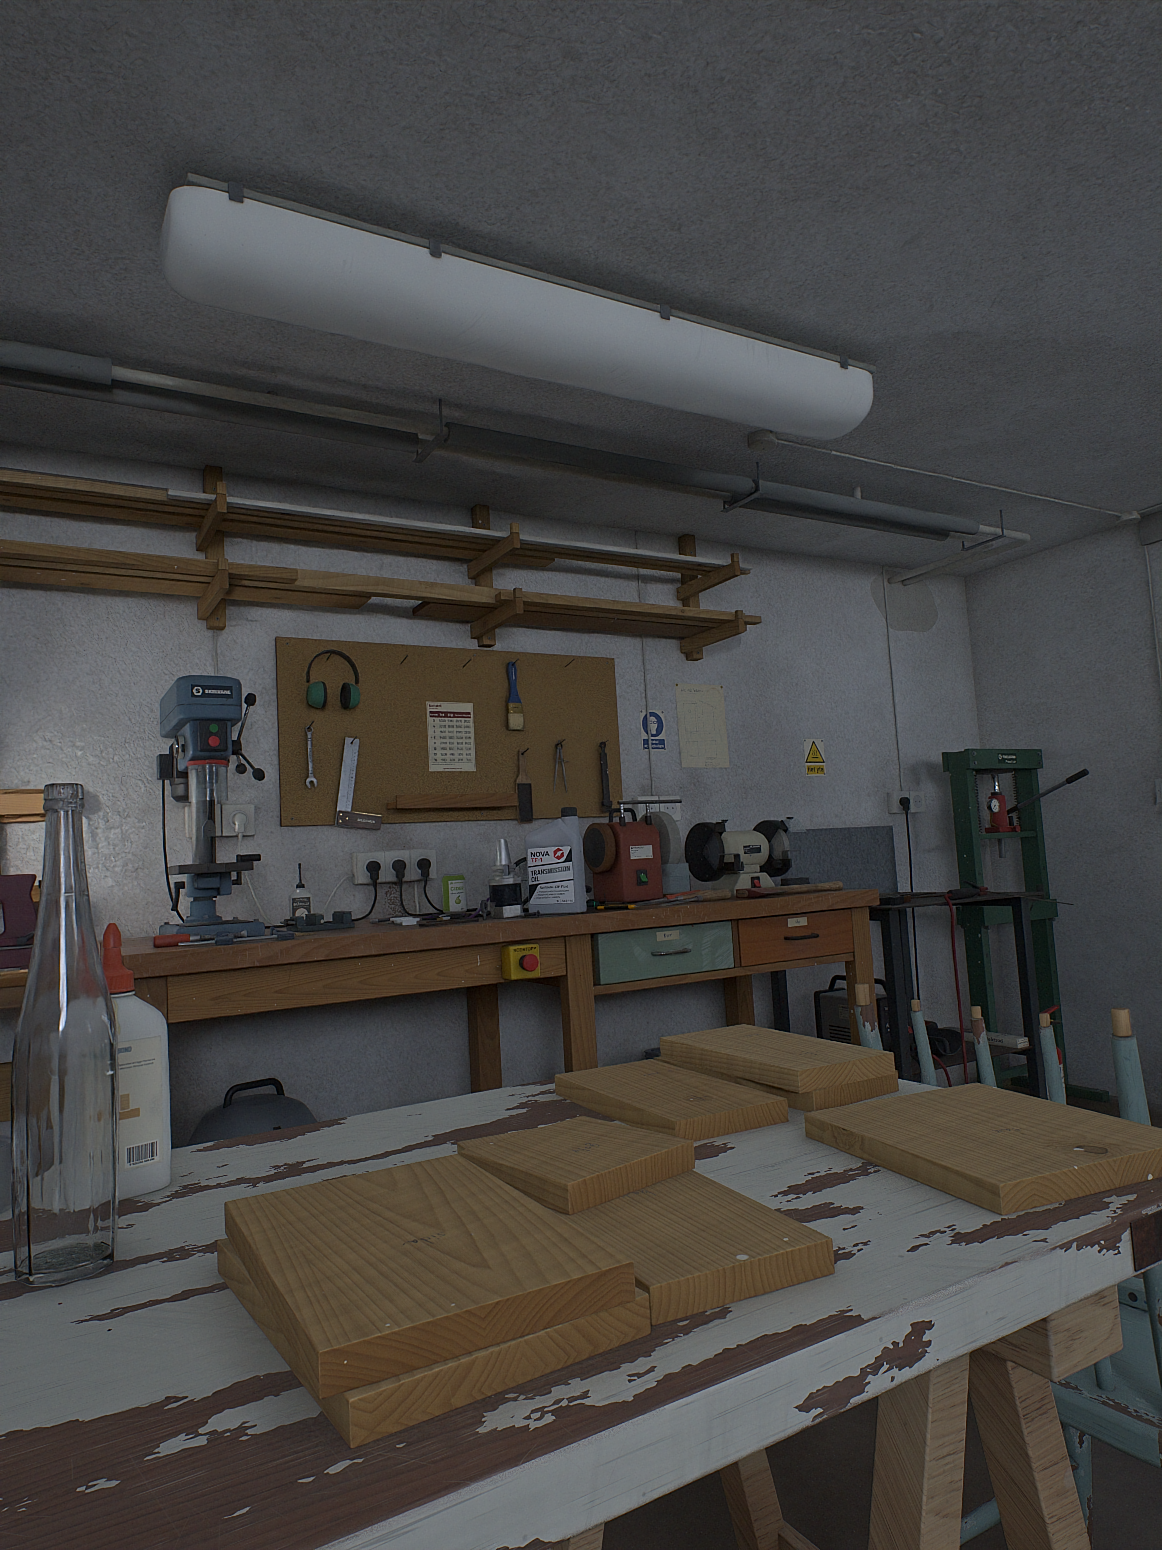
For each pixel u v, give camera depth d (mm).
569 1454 416
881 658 3989
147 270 1835
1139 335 2286
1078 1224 620
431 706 2972
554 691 3191
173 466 2692
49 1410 467
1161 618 3565
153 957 1903
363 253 1675
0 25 1300
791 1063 948
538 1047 3048
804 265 1937
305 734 2773
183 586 2521
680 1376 466
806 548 3759
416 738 2937
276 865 2714
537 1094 1053
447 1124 951
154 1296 590
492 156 1591
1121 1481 1512
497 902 2420
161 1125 802
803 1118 900
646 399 2110
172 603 2652
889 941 2997
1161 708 3566
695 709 3489
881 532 3618
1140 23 1402
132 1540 371
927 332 2218
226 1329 541
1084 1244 604
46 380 2062
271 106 1462
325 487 2900
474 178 1640
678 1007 3320
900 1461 652
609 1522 1485
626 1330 501
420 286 1730
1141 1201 652
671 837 2885
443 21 1333
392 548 2902
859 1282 555
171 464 2686
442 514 3080
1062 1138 731
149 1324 553
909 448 2863
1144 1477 1518
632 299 1949
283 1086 2660
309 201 1673
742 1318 520
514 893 2425
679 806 3363
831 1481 1551
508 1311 469
